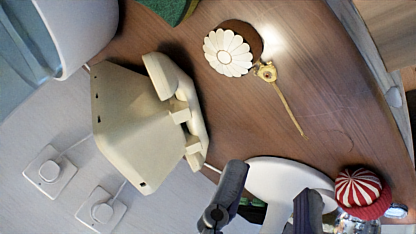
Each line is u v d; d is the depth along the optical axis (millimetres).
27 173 317
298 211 114
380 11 152
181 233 461
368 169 230
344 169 242
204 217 90
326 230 355
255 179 338
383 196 202
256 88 231
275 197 321
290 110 227
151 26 236
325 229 355
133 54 293
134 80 283
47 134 364
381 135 188
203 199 519
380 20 157
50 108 380
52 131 372
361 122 191
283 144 278
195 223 488
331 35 150
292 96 214
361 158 224
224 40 172
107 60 341
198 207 505
